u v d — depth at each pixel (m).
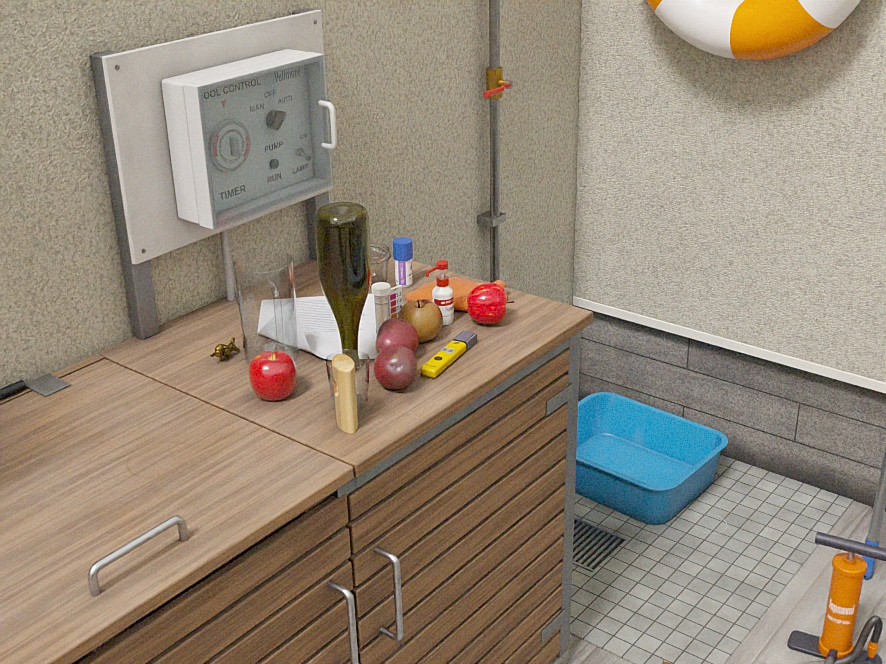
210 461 1.655
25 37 1.735
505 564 2.119
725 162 2.863
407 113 2.509
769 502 3.001
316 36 2.162
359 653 1.811
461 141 2.694
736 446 3.180
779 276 2.881
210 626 1.505
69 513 1.541
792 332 2.914
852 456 2.962
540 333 2.022
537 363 2.026
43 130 1.801
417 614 1.914
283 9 2.141
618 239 3.149
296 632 1.672
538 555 2.233
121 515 1.535
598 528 2.907
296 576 1.624
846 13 2.451
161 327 2.078
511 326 2.051
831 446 2.991
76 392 1.857
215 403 1.814
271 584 1.584
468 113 2.688
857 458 2.955
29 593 1.386
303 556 1.636
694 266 3.027
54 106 1.806
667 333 3.192
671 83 2.879
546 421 2.104
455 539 1.951
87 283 1.944
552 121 2.990
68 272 1.907
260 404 1.808
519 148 2.899
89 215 1.912
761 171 2.810
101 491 1.589
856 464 2.963
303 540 1.616
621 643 2.518
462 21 2.581
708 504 2.999
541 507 2.176
